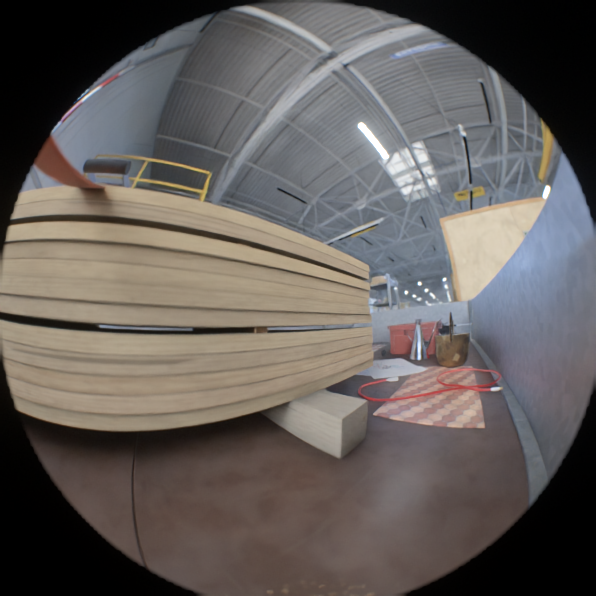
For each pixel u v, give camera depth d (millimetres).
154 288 152
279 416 288
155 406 132
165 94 1558
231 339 209
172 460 142
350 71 1355
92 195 82
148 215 143
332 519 84
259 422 298
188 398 161
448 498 62
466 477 74
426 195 7972
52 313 56
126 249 130
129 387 118
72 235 71
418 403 299
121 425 98
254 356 228
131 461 101
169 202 161
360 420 220
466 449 118
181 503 77
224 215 214
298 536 65
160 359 148
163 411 137
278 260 271
